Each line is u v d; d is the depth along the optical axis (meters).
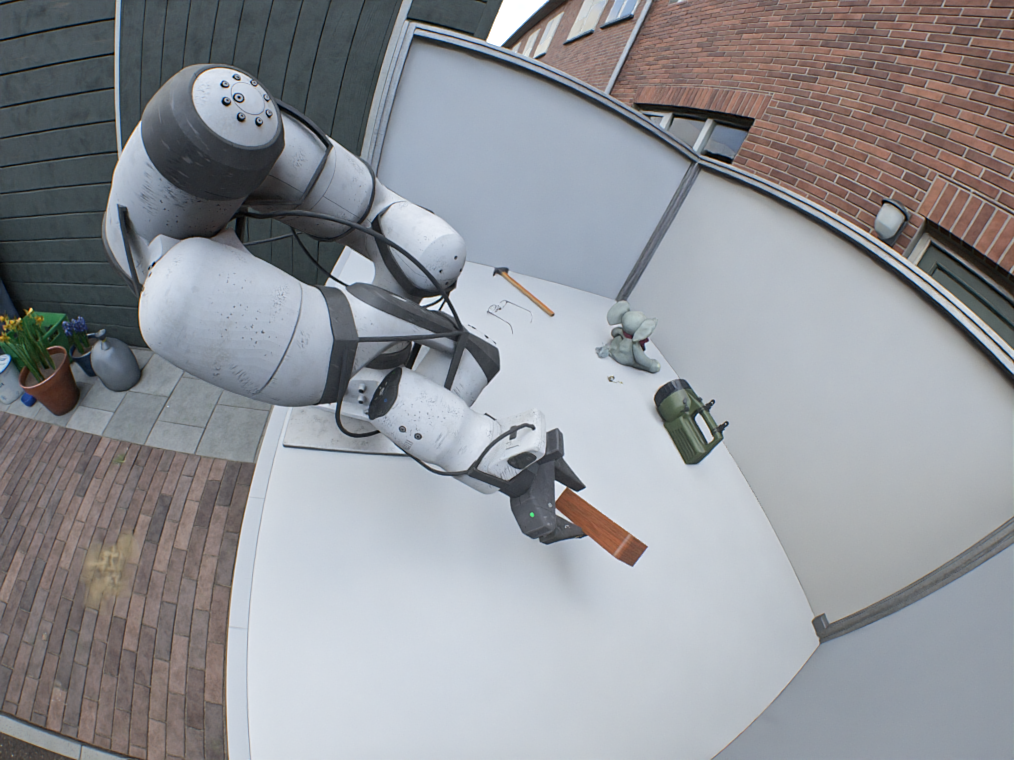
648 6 2.004
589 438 0.799
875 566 0.456
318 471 0.501
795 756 0.183
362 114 0.844
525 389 0.850
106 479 0.723
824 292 0.692
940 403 0.369
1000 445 0.213
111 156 0.529
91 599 0.435
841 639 0.439
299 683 0.269
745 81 1.352
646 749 0.308
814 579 0.613
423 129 0.909
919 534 0.368
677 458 0.865
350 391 0.579
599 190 1.191
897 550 0.412
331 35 0.602
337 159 0.266
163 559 0.701
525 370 0.909
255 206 0.240
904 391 0.466
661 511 0.701
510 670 0.378
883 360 0.525
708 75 1.632
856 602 0.471
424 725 0.287
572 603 0.486
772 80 1.157
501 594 0.465
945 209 0.495
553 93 0.883
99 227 0.681
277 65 0.615
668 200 1.255
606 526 0.419
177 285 0.134
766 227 0.867
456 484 0.586
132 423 0.932
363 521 0.474
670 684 0.403
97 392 0.894
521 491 0.407
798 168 1.182
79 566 0.466
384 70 0.751
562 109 0.931
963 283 0.524
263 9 0.444
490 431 0.377
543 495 0.409
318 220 0.296
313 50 0.622
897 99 0.519
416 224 0.385
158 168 0.096
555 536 0.393
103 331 0.827
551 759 0.284
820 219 0.652
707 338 1.127
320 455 0.523
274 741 0.198
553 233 1.307
